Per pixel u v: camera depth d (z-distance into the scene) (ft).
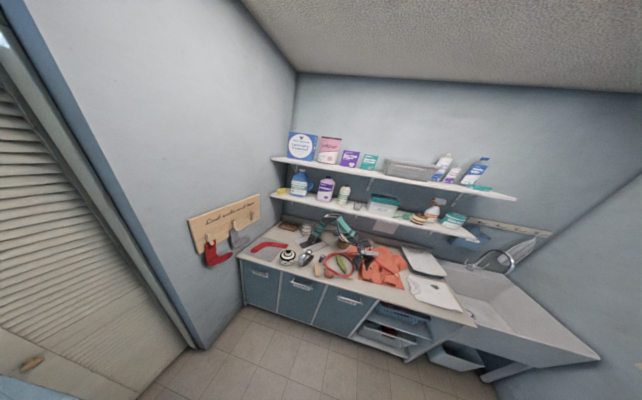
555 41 1.619
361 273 3.227
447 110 2.837
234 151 2.294
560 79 2.191
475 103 2.703
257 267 3.361
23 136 1.086
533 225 3.374
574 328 2.730
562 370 2.702
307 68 2.926
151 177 1.465
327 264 3.356
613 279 2.528
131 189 1.360
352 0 1.504
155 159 1.449
